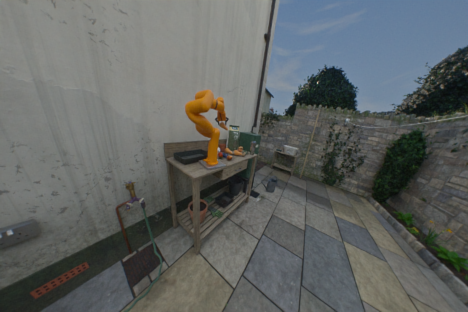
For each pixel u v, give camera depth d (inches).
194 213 36.31
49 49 17.34
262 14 66.83
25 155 17.89
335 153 122.50
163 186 43.47
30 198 19.23
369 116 102.82
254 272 40.05
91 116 23.56
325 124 125.15
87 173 25.14
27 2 14.83
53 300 24.26
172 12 30.56
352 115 110.12
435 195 67.01
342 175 124.14
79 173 24.02
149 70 30.29
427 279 43.10
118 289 29.23
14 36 14.75
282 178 130.03
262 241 52.84
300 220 69.77
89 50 20.89
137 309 26.76
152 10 26.97
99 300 26.56
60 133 20.56
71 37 18.78
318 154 134.82
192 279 35.09
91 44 20.88
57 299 24.80
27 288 20.77
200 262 40.27
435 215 64.07
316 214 77.42
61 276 24.63
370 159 107.72
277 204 82.65
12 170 17.16
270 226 62.26
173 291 31.46
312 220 71.10
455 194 57.62
